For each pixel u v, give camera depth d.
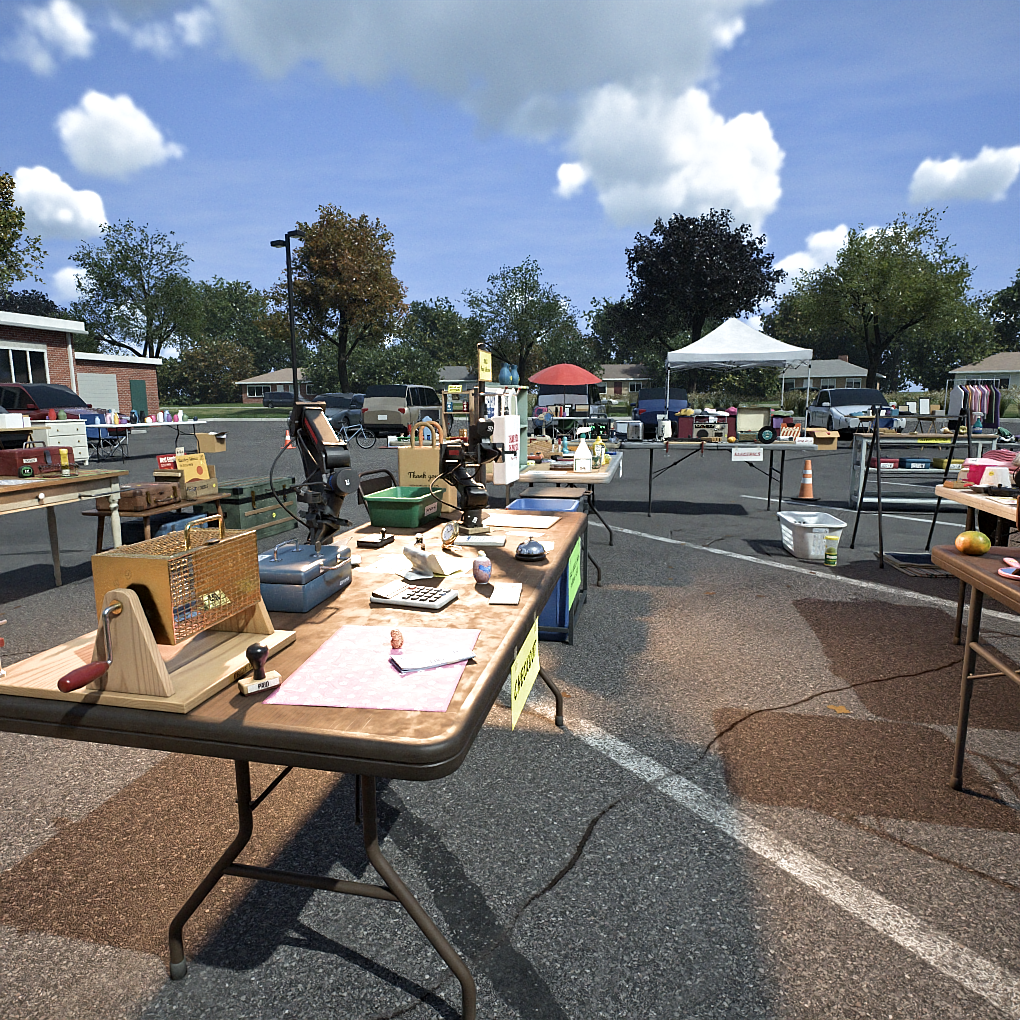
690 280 39.223
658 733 2.365
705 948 1.438
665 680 2.811
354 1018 1.279
